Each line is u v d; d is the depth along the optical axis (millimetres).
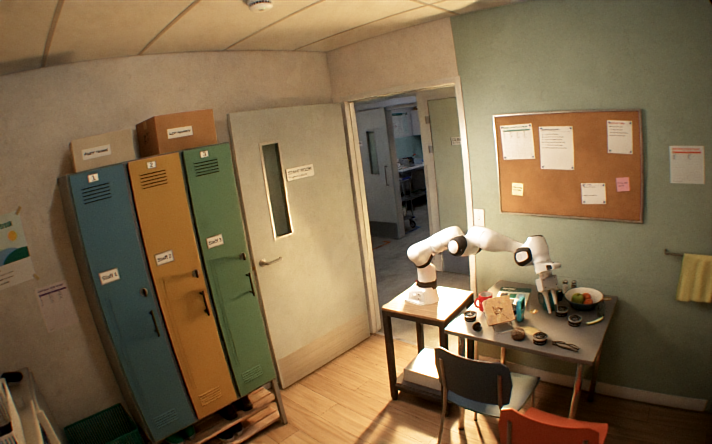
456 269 4755
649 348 1940
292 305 2952
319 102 3171
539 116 2147
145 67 2146
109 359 2009
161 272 1879
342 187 3223
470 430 2225
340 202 3220
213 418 2328
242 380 2256
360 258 3431
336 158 3154
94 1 1172
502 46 2186
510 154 2344
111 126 2043
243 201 2603
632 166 1828
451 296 2510
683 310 1750
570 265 2243
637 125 1749
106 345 1887
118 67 2022
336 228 3210
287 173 2833
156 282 1862
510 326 1988
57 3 1057
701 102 1452
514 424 1278
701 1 1259
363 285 3483
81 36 1479
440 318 2250
